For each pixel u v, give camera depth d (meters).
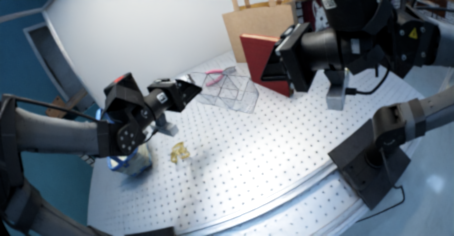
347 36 0.147
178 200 0.394
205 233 0.287
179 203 0.386
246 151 0.456
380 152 0.219
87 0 0.478
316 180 0.307
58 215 0.093
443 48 0.057
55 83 1.112
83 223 0.801
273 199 0.311
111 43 0.687
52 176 0.731
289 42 0.193
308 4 1.150
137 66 0.830
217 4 0.785
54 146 0.119
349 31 0.138
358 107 0.427
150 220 0.358
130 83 0.272
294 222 0.280
